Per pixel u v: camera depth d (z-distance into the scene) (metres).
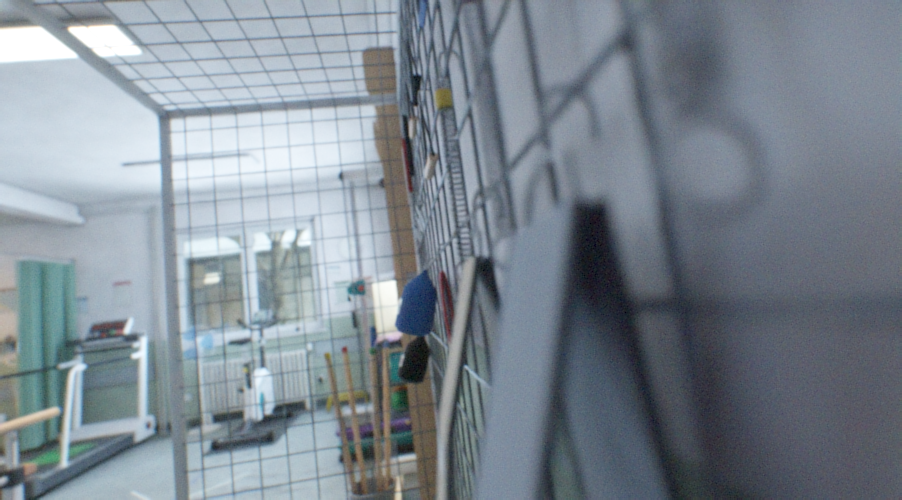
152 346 5.368
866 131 0.117
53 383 4.786
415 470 3.020
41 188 4.675
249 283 5.706
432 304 1.055
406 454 3.400
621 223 0.249
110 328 4.991
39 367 4.638
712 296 0.183
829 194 0.129
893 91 0.110
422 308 1.037
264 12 2.439
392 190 1.847
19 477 2.015
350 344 5.640
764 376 0.160
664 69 0.196
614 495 0.194
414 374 1.583
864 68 0.116
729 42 0.159
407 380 1.583
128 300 5.408
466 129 0.666
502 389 0.208
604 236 0.159
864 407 0.126
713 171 0.174
